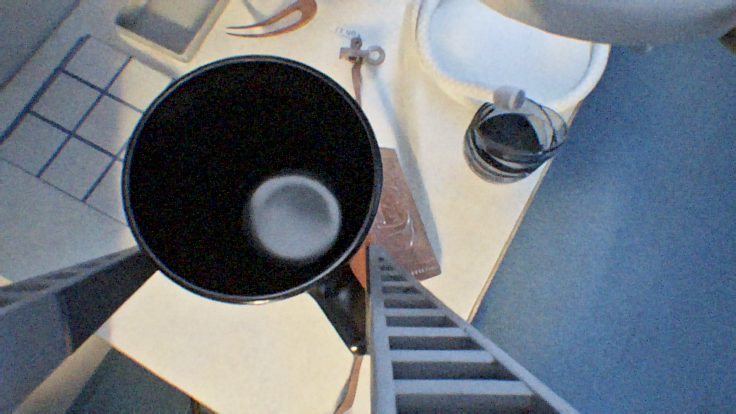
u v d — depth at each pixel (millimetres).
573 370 1182
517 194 510
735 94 1392
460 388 67
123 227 490
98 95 521
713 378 1186
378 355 77
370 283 117
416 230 471
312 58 546
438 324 96
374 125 526
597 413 1158
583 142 1341
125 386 1146
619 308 1224
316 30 556
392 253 429
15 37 514
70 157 502
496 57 552
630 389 1174
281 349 463
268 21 551
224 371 456
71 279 117
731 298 1239
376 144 144
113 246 484
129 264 140
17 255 480
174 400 1141
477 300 480
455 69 547
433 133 526
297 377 456
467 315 476
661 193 1308
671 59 1417
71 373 1003
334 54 548
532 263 1249
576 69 551
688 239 1276
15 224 488
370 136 144
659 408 1165
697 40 1435
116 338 462
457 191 509
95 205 489
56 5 537
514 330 1203
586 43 560
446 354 78
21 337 98
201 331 465
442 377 77
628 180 1315
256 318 470
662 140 1349
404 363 76
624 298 1231
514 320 1209
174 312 469
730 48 140
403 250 441
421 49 513
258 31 553
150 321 466
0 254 480
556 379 1175
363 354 153
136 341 461
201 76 148
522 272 1242
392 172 482
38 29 533
